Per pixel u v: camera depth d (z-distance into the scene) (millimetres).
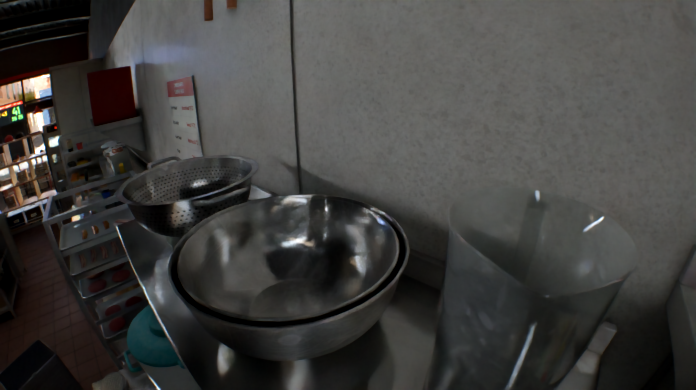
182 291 275
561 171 265
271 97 557
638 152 204
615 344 250
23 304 2115
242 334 216
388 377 274
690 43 137
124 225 580
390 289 263
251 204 413
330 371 283
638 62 180
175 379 743
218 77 687
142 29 1131
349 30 391
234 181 630
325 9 406
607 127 220
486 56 283
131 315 1352
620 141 214
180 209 421
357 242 409
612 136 219
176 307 361
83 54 5775
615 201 231
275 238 433
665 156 185
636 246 222
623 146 213
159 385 763
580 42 213
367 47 381
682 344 137
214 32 648
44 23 3260
